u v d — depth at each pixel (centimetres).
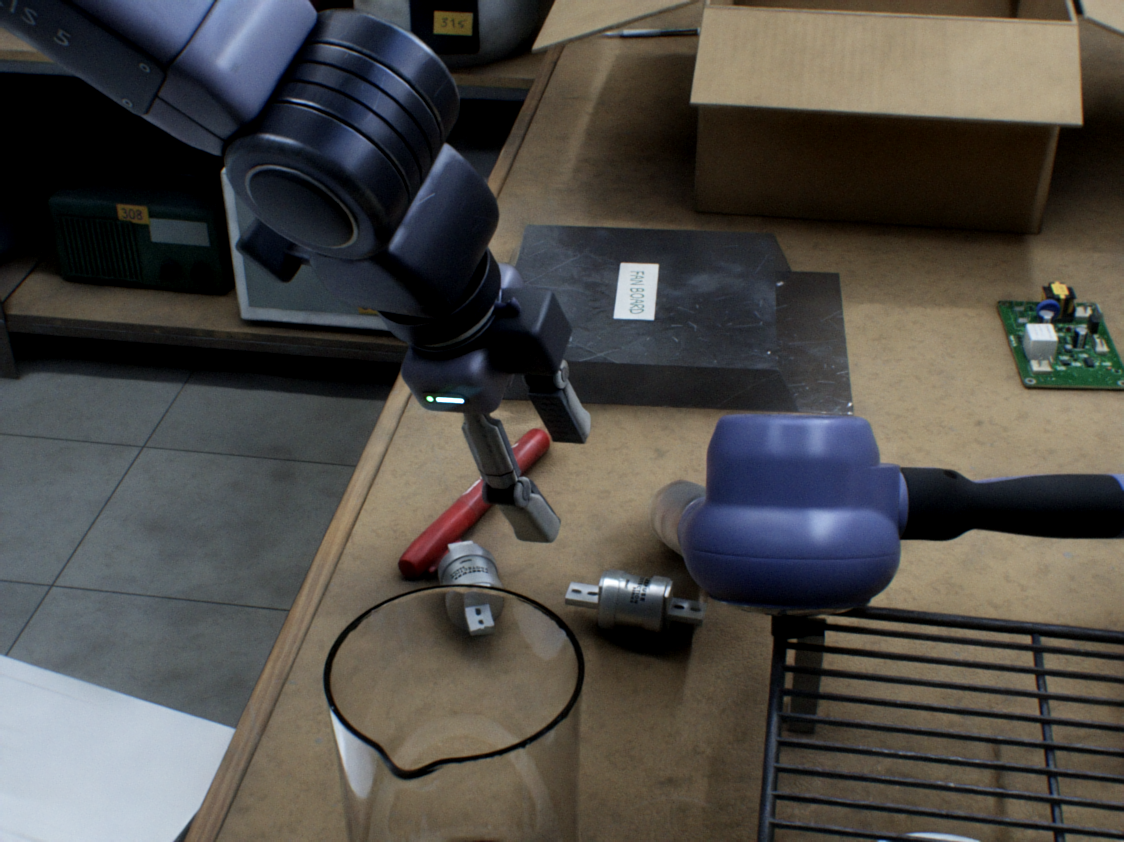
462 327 56.5
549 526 66.1
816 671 66.5
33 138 271.1
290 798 69.3
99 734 94.6
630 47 141.5
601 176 120.0
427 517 85.6
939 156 109.5
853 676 66.3
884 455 89.9
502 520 85.4
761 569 63.6
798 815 68.2
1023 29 102.7
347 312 241.9
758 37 104.0
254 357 262.9
